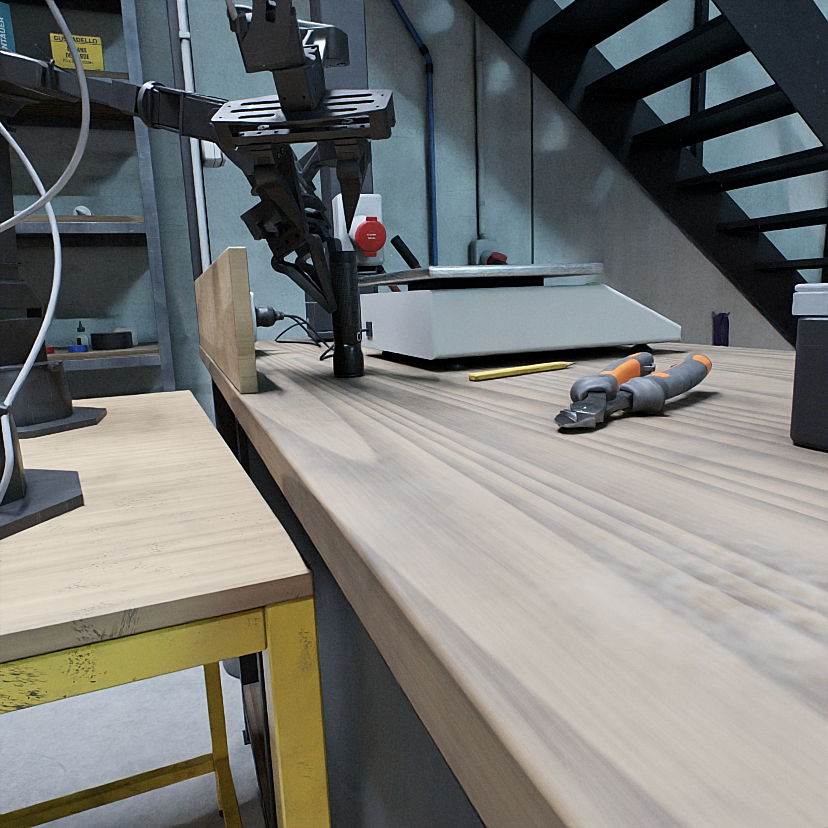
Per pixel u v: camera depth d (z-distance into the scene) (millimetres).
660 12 2833
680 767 110
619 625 157
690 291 3133
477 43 2541
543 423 403
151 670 336
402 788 297
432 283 787
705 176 2782
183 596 335
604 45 2763
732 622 156
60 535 431
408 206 2572
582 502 250
